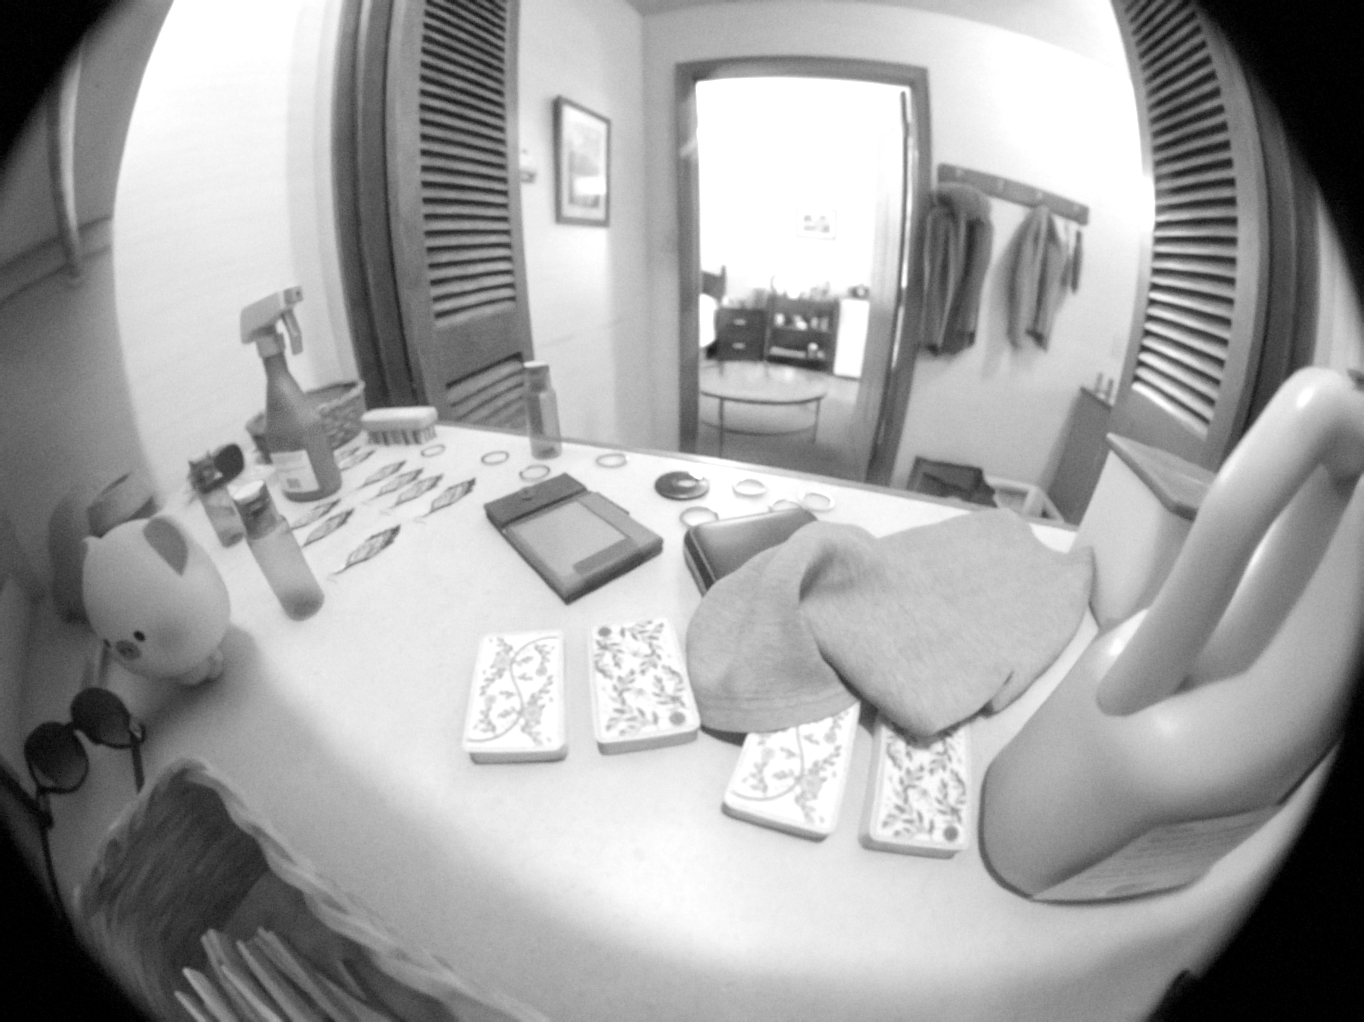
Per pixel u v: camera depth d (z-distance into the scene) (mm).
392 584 272
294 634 220
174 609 129
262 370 537
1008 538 290
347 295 594
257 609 235
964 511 337
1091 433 1231
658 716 178
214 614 157
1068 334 1262
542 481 371
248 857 82
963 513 334
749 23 1133
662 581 279
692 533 287
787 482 390
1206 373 248
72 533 143
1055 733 96
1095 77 551
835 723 168
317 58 360
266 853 61
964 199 1141
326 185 498
